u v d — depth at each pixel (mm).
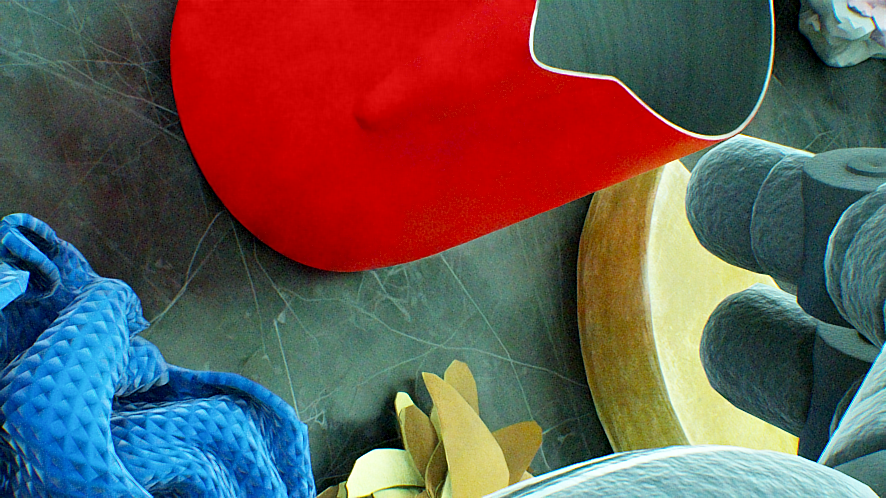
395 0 320
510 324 431
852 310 162
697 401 435
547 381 437
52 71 346
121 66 360
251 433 333
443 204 345
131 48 363
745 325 193
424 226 354
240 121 350
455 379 400
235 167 357
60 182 342
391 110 323
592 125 318
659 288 435
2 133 334
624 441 441
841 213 167
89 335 306
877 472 109
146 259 353
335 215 354
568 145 323
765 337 191
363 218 353
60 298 326
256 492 337
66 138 345
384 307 400
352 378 388
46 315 322
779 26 562
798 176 175
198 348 358
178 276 358
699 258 448
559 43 399
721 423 440
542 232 448
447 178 337
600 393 442
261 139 348
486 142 327
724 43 361
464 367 401
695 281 445
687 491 96
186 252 361
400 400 392
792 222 173
